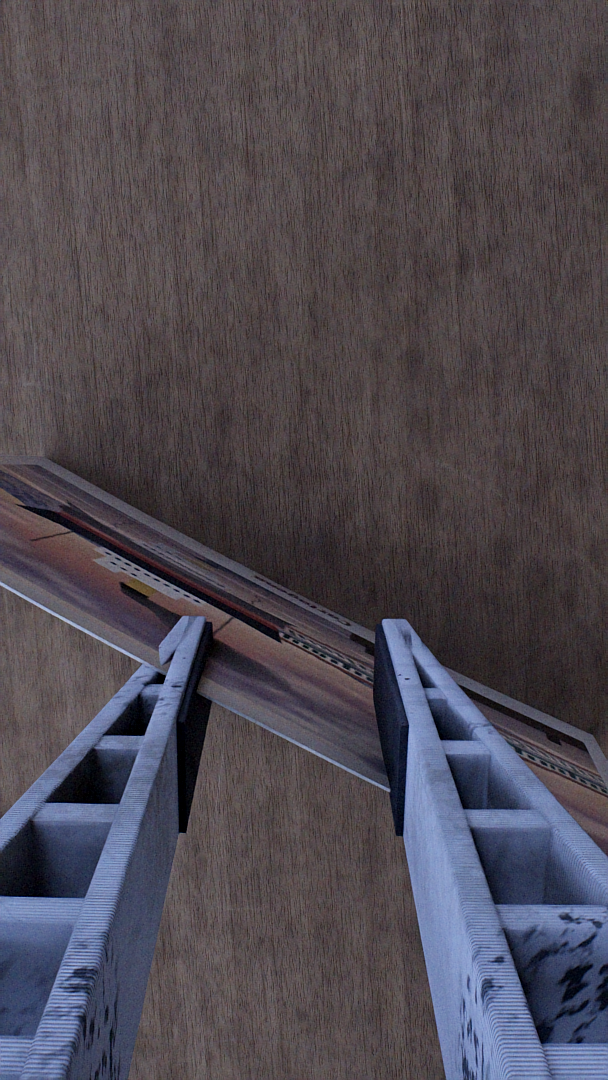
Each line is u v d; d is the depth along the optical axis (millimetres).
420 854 100
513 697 211
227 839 224
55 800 94
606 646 207
